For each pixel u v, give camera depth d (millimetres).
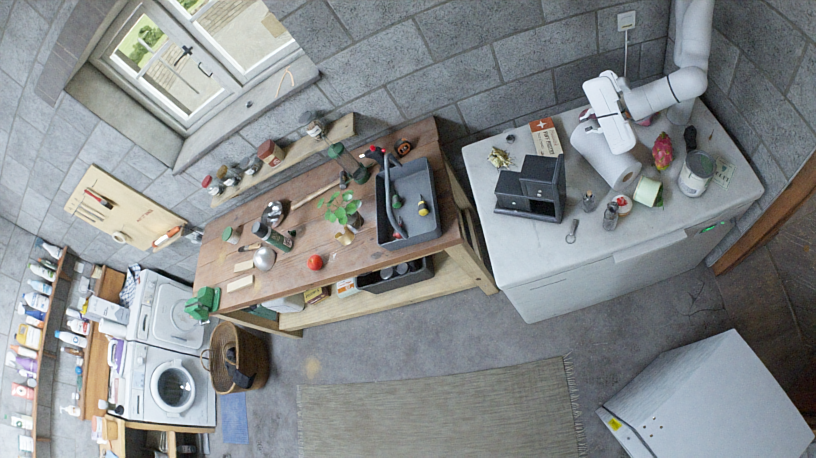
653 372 1110
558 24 1073
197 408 2075
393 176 1301
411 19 1017
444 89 1308
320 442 1816
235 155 1416
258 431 2016
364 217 1307
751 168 796
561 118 1189
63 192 1269
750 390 557
